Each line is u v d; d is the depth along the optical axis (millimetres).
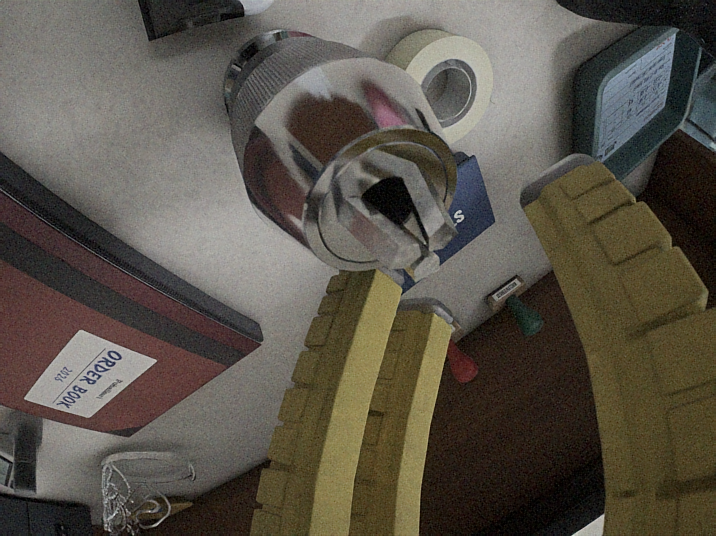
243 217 159
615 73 154
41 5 55
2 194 76
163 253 150
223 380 253
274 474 74
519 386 369
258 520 68
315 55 63
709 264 309
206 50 98
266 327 229
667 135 246
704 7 68
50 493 269
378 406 103
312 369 87
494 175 222
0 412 153
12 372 124
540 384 359
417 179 60
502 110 181
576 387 338
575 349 357
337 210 61
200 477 409
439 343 111
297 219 61
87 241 111
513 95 176
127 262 129
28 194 86
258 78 70
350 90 56
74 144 95
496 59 153
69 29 67
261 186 65
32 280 103
